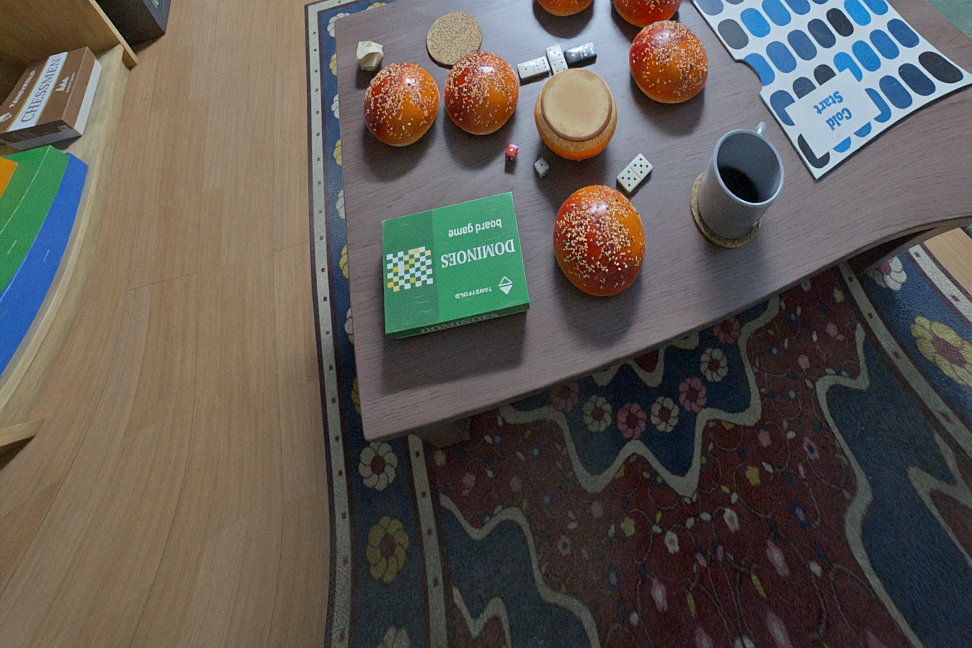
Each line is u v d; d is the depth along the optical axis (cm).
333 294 106.0
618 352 57.6
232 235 115.1
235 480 88.6
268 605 80.5
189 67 142.5
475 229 62.5
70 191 110.2
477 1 87.2
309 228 114.2
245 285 108.7
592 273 58.0
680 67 70.1
